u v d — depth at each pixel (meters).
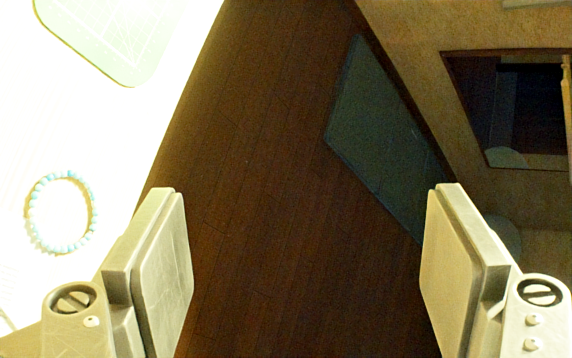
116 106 0.381
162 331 0.102
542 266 4.014
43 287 0.331
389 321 2.932
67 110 0.344
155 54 0.408
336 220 2.313
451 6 2.075
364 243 2.572
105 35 0.364
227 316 1.710
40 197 0.329
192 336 1.569
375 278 2.715
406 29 2.326
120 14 0.374
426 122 3.098
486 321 0.085
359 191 2.492
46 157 0.332
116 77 0.377
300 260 2.078
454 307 0.099
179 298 0.117
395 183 2.773
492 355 0.085
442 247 0.109
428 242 0.123
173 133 1.470
